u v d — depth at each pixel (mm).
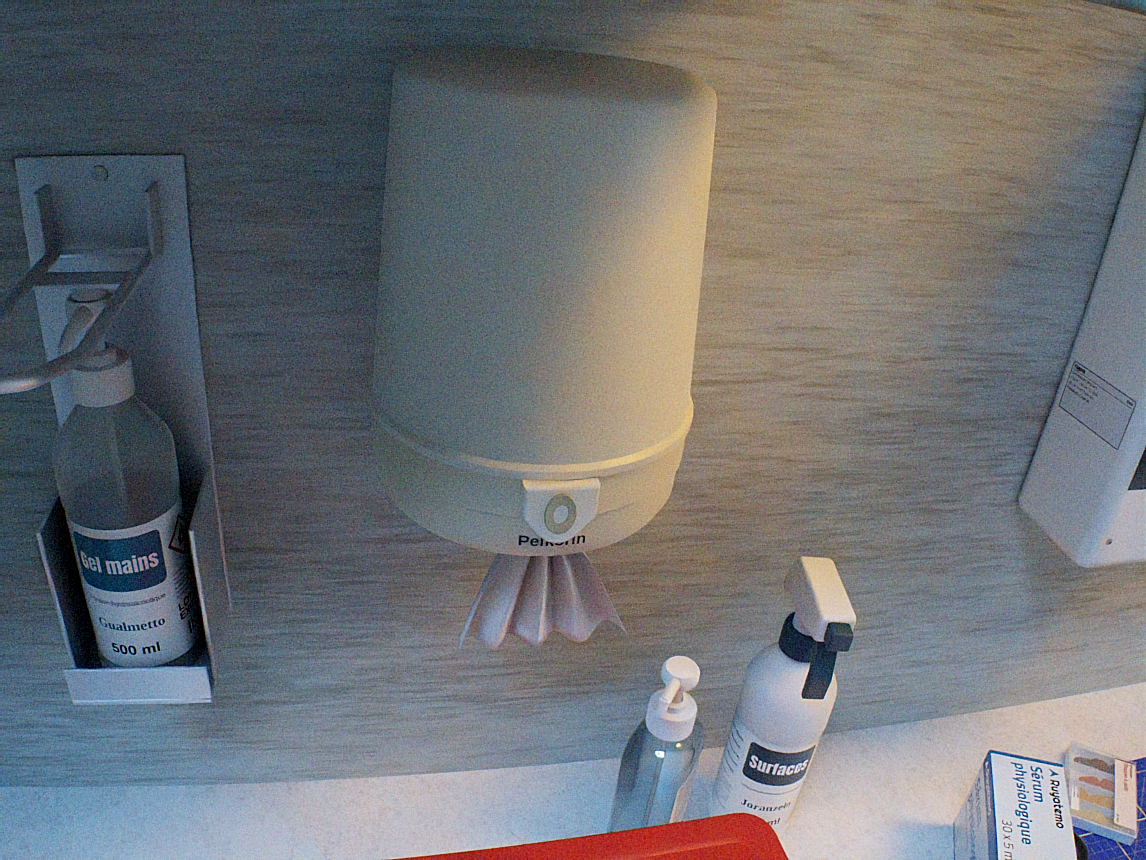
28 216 457
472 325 368
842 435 634
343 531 596
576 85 330
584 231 348
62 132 443
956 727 814
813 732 624
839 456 643
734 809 674
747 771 652
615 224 351
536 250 350
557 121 329
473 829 683
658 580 668
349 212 495
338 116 468
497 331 366
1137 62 532
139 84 440
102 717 639
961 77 518
